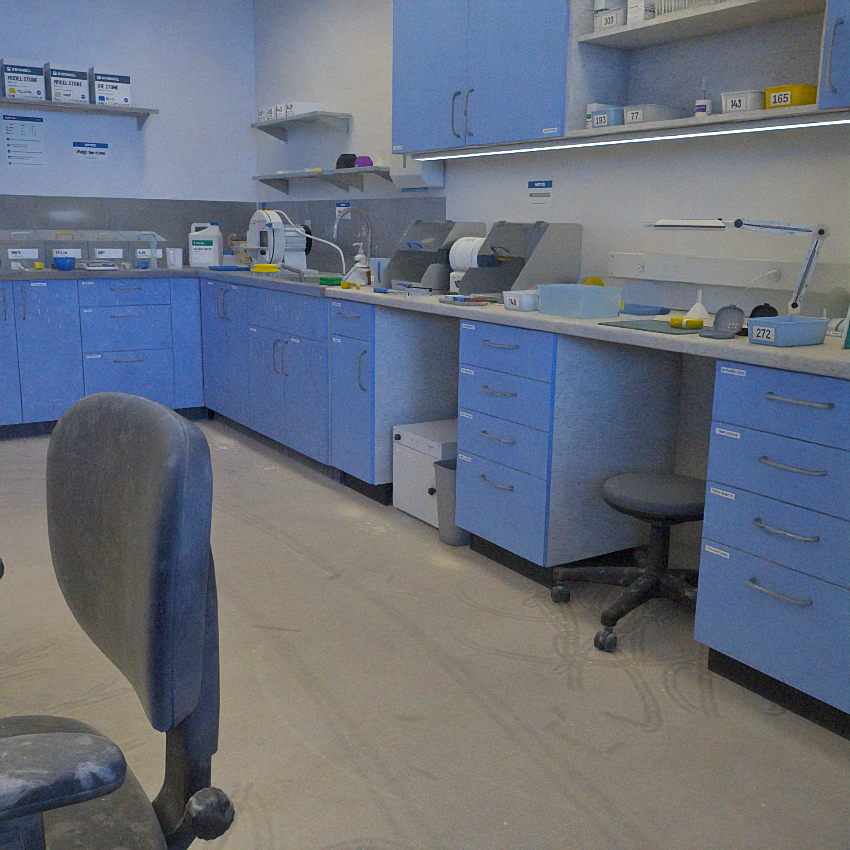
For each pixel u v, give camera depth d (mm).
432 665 2538
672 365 3141
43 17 5215
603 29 3007
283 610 2881
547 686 2432
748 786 2010
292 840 1808
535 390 2930
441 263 3762
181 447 891
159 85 5621
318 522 3734
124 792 1045
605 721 2265
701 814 1911
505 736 2190
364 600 2968
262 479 4345
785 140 2780
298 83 5422
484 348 3134
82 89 5224
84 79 5220
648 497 2676
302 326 4265
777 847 1812
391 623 2800
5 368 4872
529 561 3162
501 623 2814
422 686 2421
